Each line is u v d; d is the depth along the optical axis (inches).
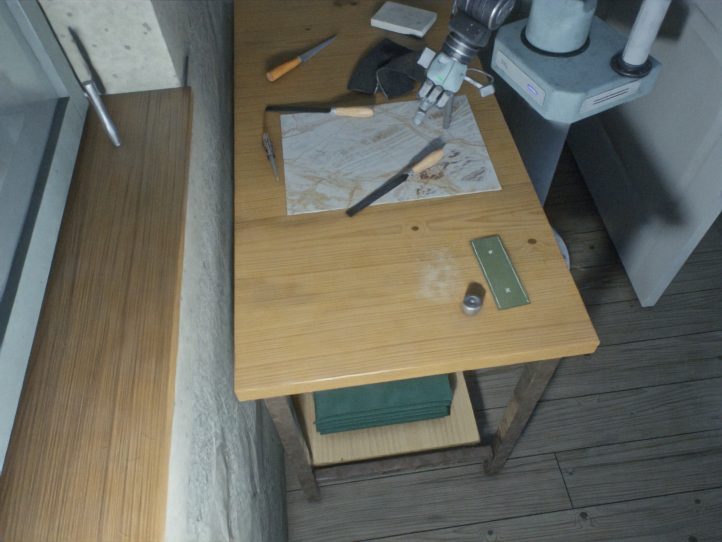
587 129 88.94
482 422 69.04
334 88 54.73
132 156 33.44
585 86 49.54
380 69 54.37
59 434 23.66
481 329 38.79
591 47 52.84
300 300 40.59
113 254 29.17
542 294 40.30
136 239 29.71
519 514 62.84
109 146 34.00
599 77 50.21
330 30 60.54
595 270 81.71
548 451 66.78
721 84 58.17
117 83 36.43
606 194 84.74
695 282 80.03
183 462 27.42
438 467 66.05
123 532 21.36
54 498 22.16
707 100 60.52
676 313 77.19
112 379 25.05
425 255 42.63
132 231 30.04
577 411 69.53
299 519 63.18
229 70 62.30
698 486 64.07
